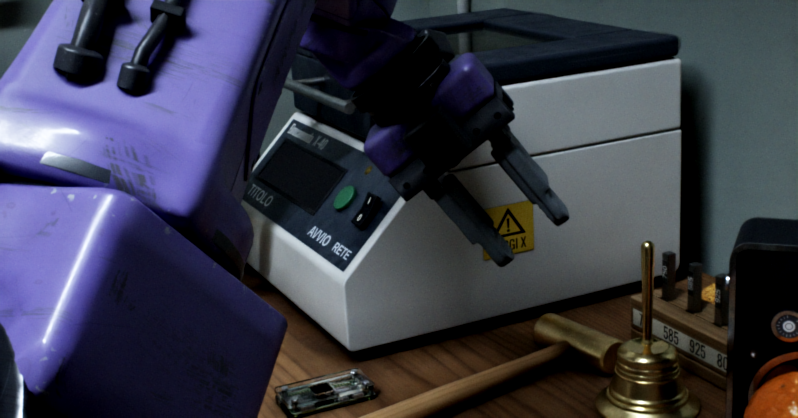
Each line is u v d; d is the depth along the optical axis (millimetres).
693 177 1129
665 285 945
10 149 293
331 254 971
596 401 860
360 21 740
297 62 1163
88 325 263
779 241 742
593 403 866
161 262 283
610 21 1206
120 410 274
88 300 264
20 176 295
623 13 1183
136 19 324
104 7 315
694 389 878
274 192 1120
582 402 869
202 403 298
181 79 315
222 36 326
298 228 1041
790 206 1016
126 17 324
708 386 882
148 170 295
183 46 322
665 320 922
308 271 1004
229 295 306
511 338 991
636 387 829
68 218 275
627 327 998
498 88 792
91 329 264
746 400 775
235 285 308
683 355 910
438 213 955
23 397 255
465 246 974
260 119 362
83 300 264
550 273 1020
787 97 995
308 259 999
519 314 1041
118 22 323
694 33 1090
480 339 993
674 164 1051
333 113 1099
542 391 890
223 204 311
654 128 1031
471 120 771
